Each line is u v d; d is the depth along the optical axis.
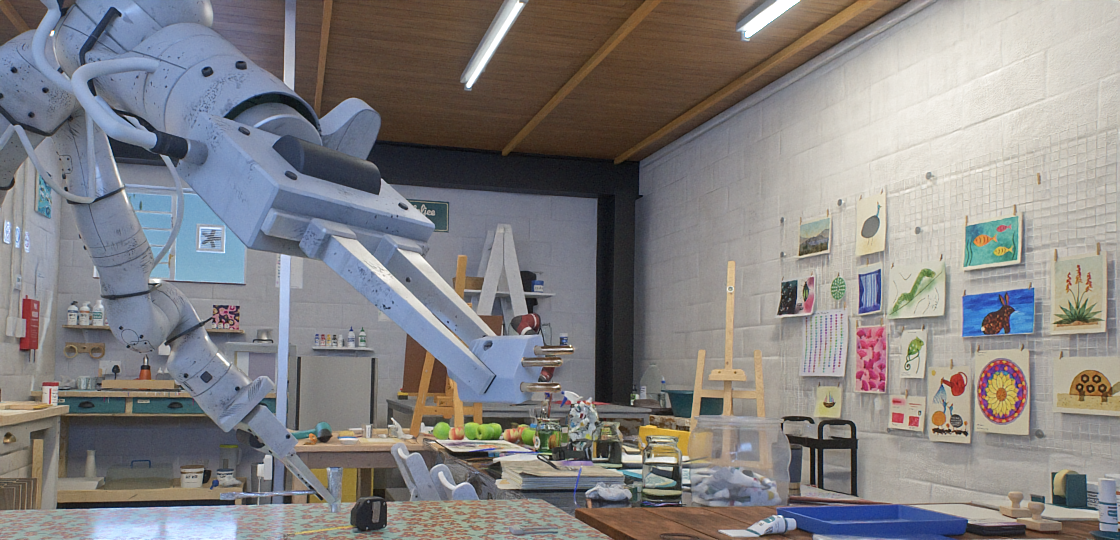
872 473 4.177
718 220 5.735
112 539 1.236
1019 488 3.344
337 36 4.501
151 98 0.470
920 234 3.900
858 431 4.286
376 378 4.533
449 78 5.092
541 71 4.948
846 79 4.455
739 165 5.493
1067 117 3.192
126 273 1.015
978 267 3.524
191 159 0.391
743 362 5.368
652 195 6.791
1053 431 3.180
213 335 6.320
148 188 6.346
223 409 1.101
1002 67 3.486
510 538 1.277
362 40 4.546
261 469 3.840
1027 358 3.293
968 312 3.582
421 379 4.032
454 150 6.671
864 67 4.316
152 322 1.040
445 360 0.352
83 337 6.111
